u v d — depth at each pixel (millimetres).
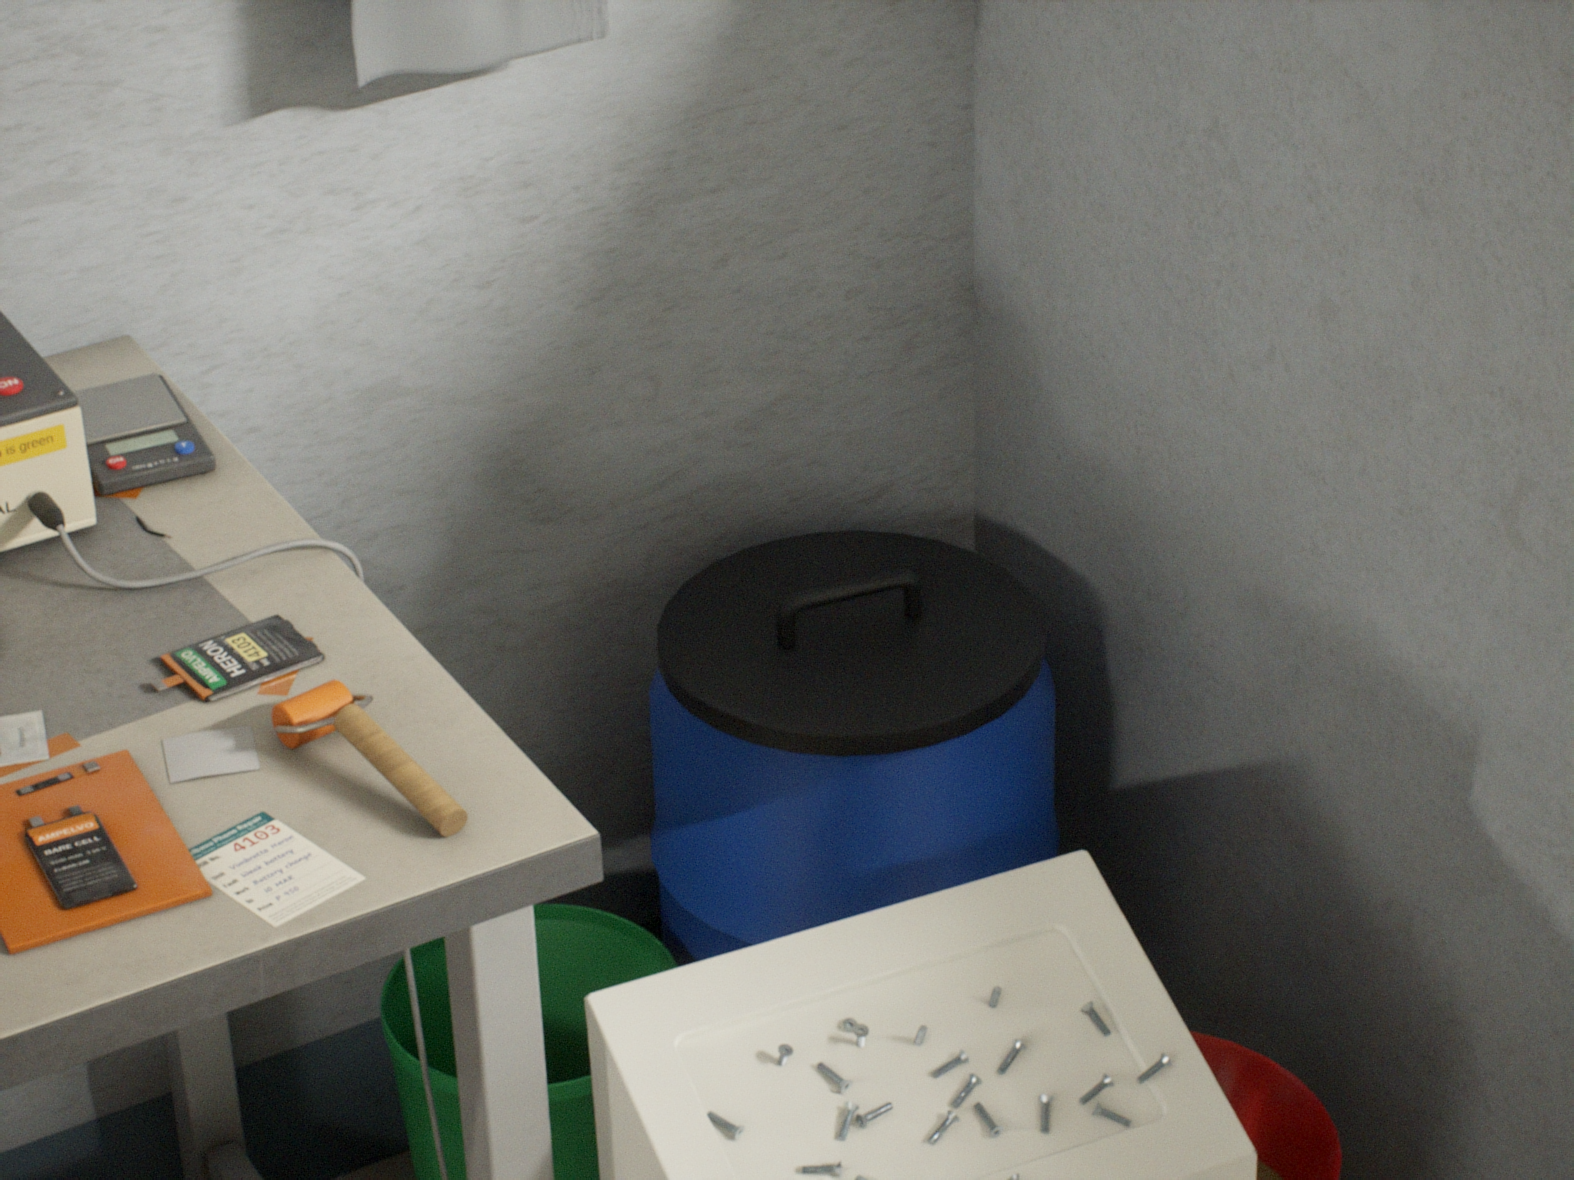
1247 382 2558
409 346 2626
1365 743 2556
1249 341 2541
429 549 2715
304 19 2468
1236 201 2506
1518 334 2273
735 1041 2143
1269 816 2697
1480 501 2357
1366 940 2628
